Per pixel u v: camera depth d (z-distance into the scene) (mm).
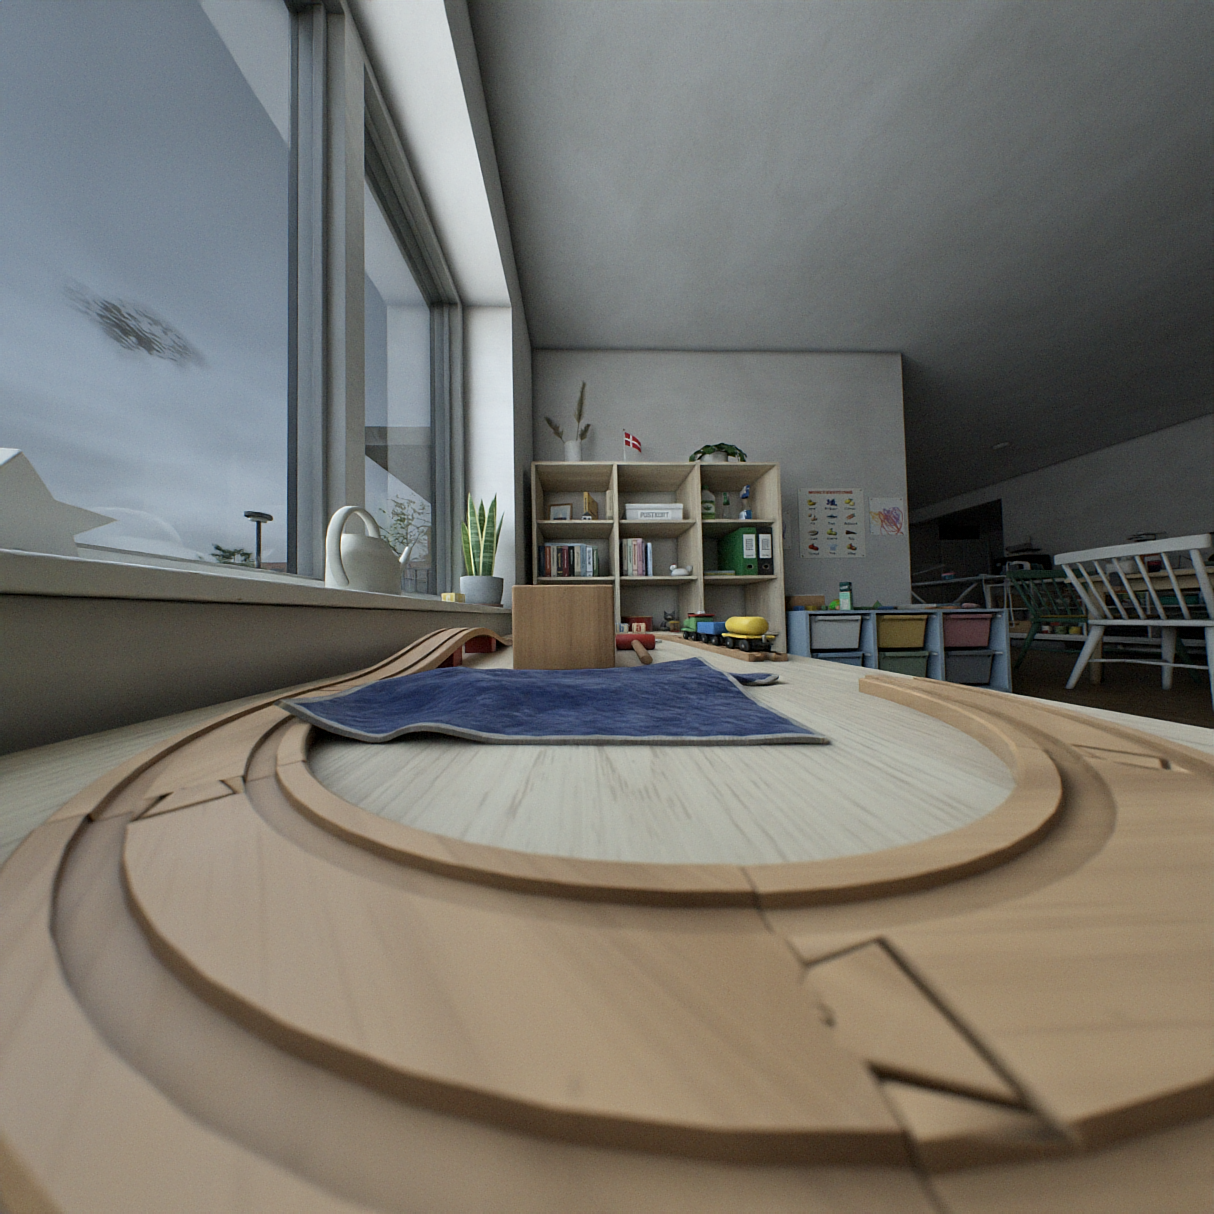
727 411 1970
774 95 1008
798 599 1677
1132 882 52
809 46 921
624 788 100
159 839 65
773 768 111
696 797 94
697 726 148
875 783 101
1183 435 2784
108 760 124
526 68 953
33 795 99
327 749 132
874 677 226
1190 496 2757
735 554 1688
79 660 172
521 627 315
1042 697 1482
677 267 1502
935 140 1107
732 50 926
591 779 105
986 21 885
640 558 1611
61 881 58
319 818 72
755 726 146
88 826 73
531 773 110
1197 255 1476
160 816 73
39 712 159
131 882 54
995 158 1153
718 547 1892
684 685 211
